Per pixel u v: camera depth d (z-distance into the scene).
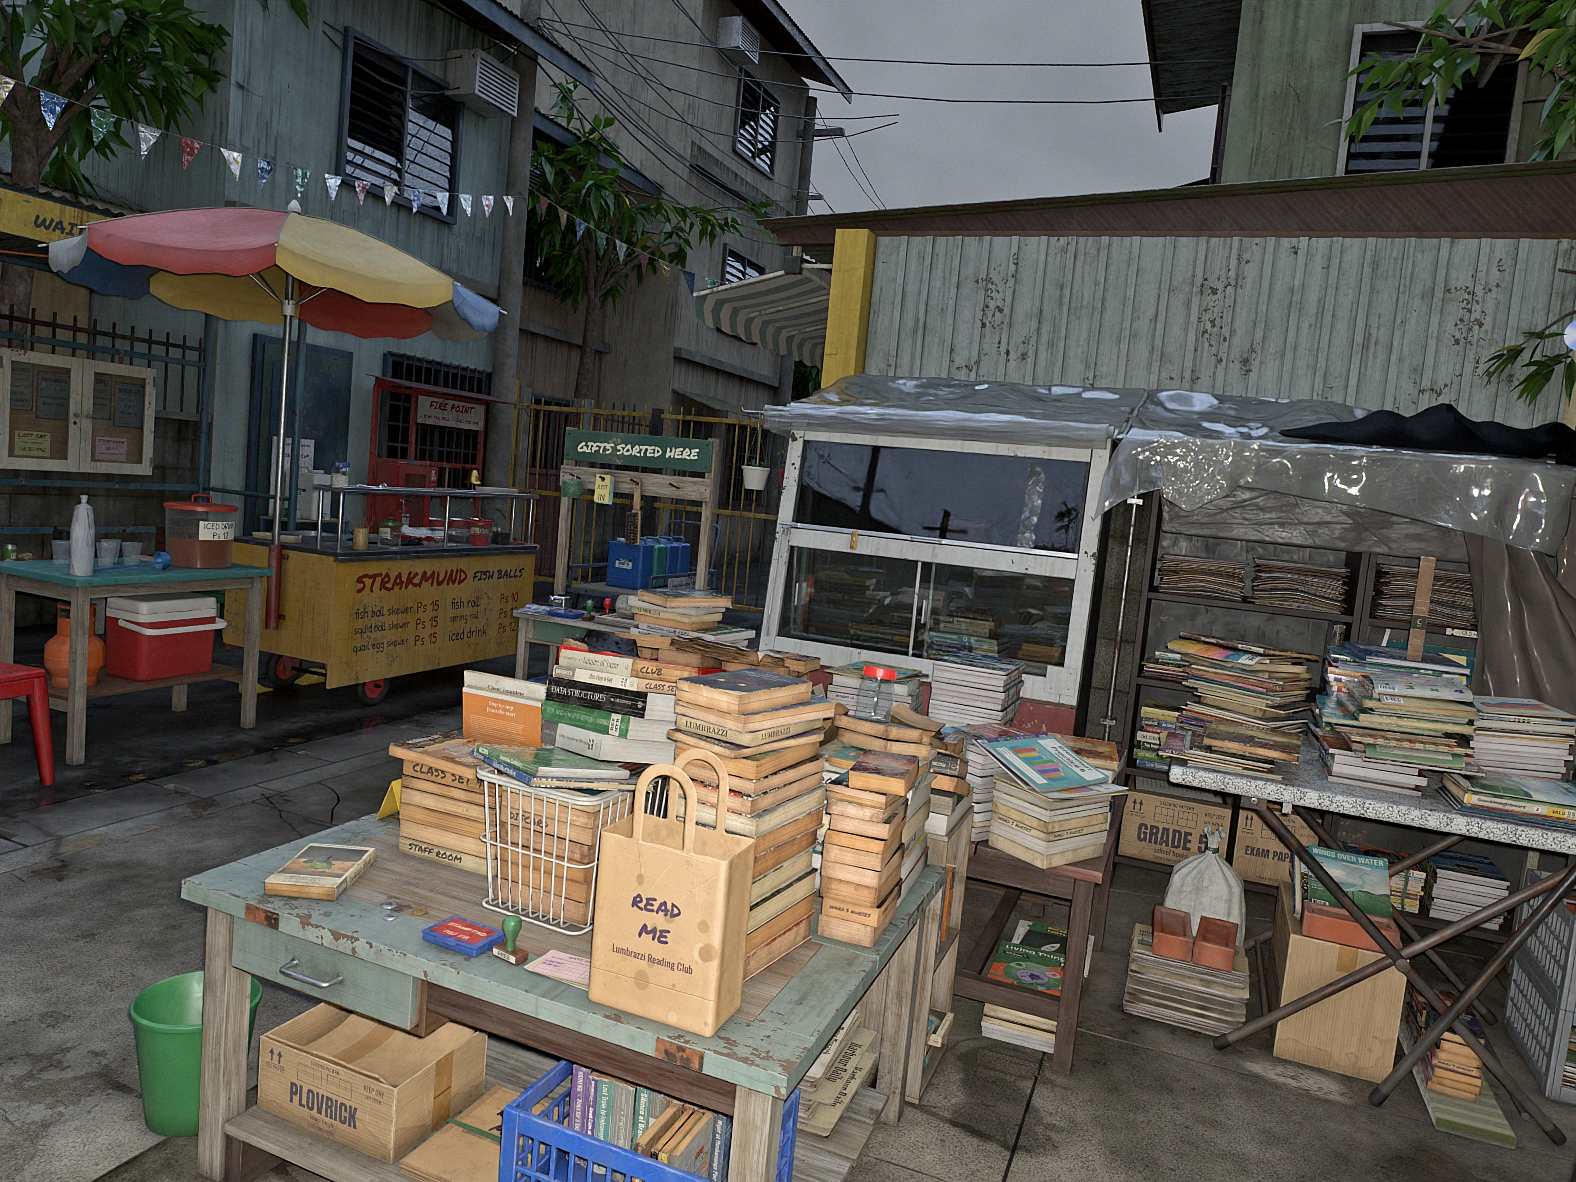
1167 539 4.051
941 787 2.267
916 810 2.116
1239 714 2.961
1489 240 3.810
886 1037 2.222
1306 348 4.066
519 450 10.678
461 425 9.793
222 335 7.582
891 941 1.849
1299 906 2.735
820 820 1.799
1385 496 3.366
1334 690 2.939
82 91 7.059
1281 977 2.707
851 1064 2.093
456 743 2.070
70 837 3.326
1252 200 4.134
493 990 1.570
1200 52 8.842
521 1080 2.071
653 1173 1.559
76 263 4.198
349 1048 1.976
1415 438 3.039
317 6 7.990
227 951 1.824
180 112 7.596
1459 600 3.343
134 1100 2.064
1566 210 3.746
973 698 2.925
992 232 4.519
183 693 4.929
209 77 7.429
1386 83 4.117
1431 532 3.313
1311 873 2.830
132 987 2.479
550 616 3.706
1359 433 3.105
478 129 9.821
